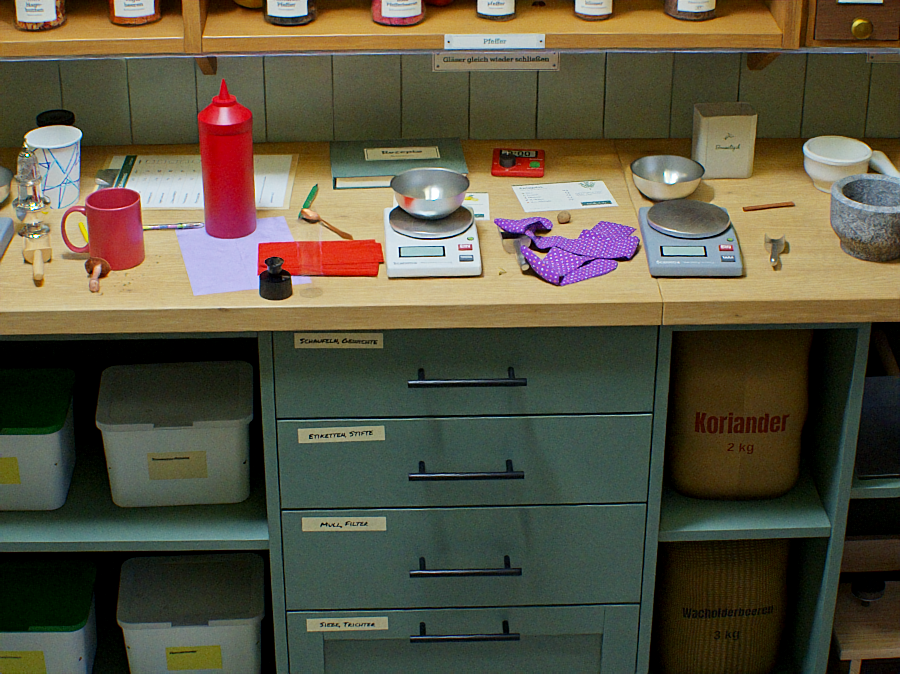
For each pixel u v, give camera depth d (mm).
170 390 2882
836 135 3159
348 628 2870
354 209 2878
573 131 3134
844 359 2752
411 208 2705
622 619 2887
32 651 2977
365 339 2637
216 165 2722
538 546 2815
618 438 2733
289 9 2767
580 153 3088
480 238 2787
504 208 2885
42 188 2860
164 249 2746
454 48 2776
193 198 2904
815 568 2952
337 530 2785
